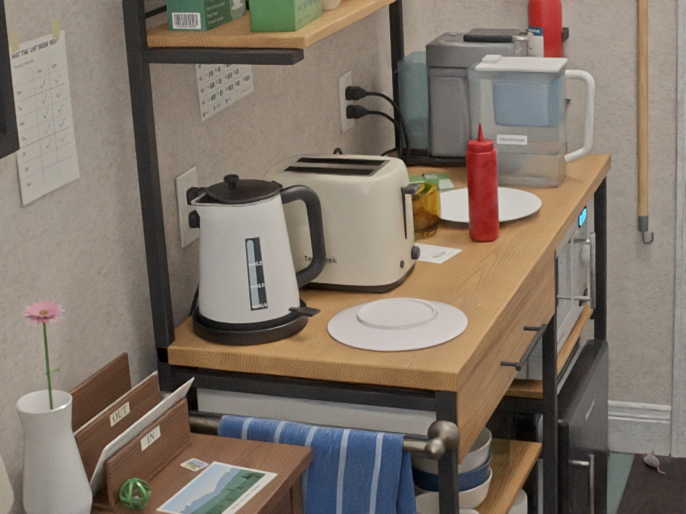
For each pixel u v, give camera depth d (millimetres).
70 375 2122
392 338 2227
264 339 2263
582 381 3062
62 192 2073
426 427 2212
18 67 1944
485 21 3626
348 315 2323
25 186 1976
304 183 2425
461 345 2217
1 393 1953
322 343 2255
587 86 2905
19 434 2000
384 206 2404
